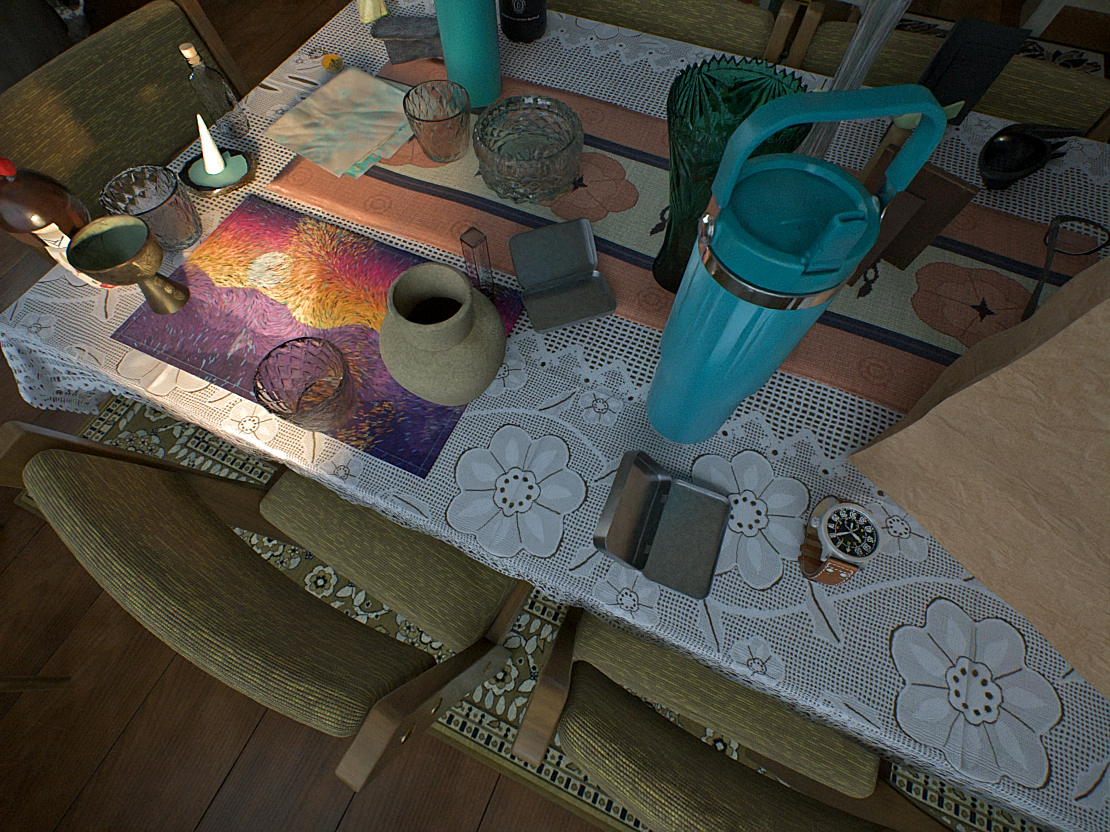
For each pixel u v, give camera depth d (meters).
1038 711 0.369
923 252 0.557
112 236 0.489
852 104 0.206
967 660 0.384
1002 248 0.558
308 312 0.528
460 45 0.599
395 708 0.353
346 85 0.685
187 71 0.821
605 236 0.570
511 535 0.427
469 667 0.537
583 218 0.521
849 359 0.498
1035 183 0.605
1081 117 0.687
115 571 0.406
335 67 0.711
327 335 0.515
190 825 0.946
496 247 0.564
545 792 0.959
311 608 0.490
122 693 1.042
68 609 1.113
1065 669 0.381
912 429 0.381
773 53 0.757
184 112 0.842
